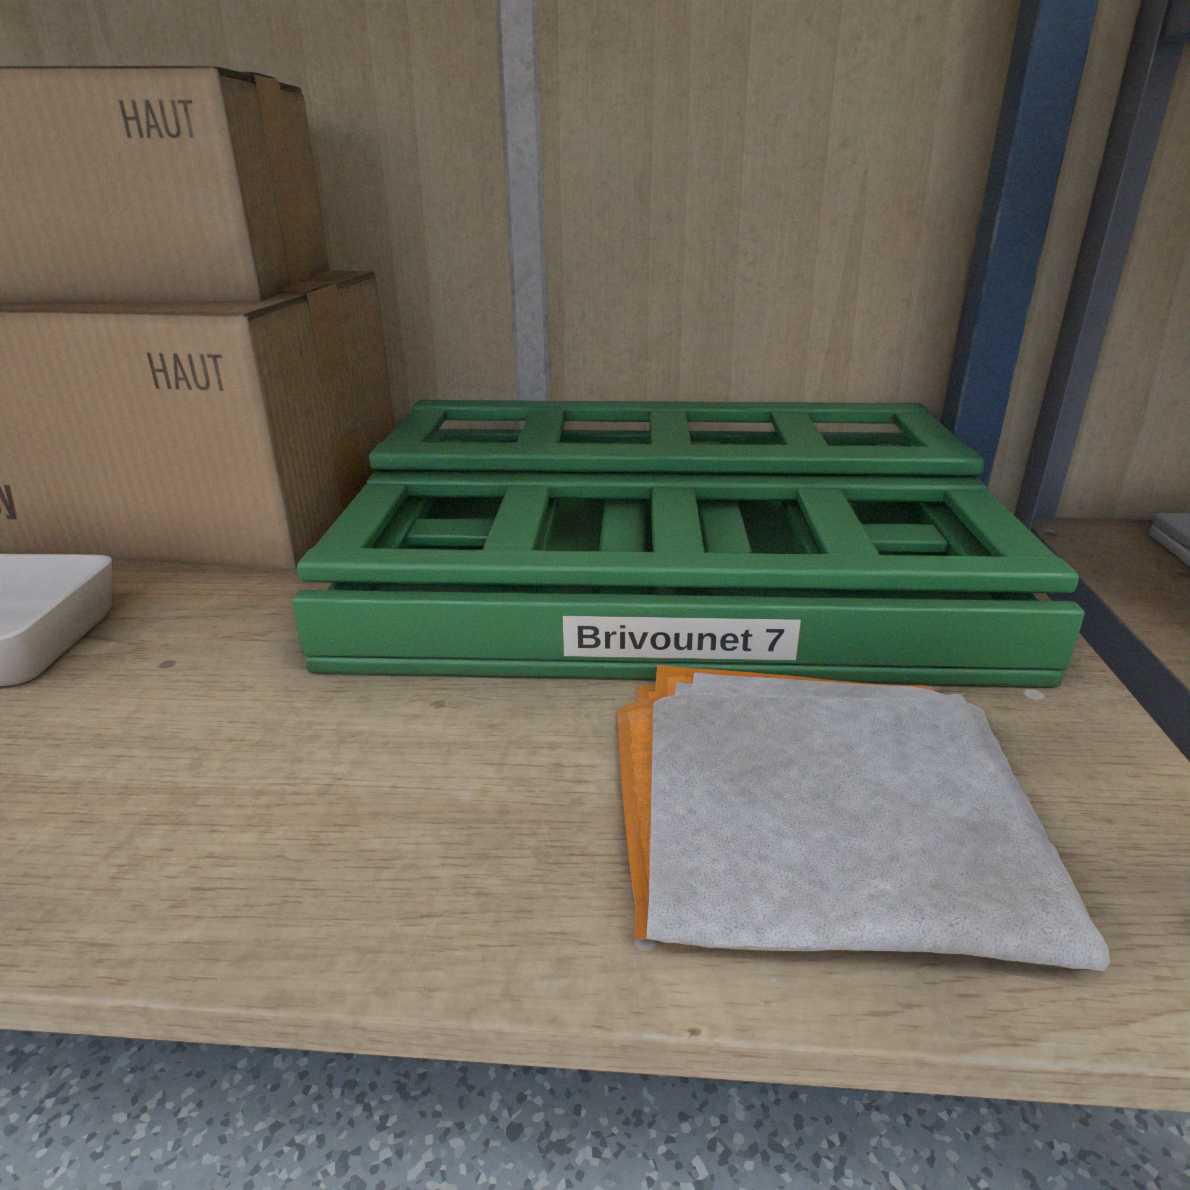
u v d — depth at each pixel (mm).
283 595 525
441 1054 273
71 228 498
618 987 277
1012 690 429
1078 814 348
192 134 477
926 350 731
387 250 725
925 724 376
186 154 482
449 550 440
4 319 501
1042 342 721
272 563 558
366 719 409
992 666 424
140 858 328
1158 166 653
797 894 290
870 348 734
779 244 700
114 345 499
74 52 671
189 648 469
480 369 768
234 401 507
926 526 516
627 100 659
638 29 636
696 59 642
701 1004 271
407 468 544
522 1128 409
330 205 711
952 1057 255
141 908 306
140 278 513
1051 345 721
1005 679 427
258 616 501
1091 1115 413
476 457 539
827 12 622
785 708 388
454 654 433
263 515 542
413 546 562
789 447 548
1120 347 718
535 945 291
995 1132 406
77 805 355
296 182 591
